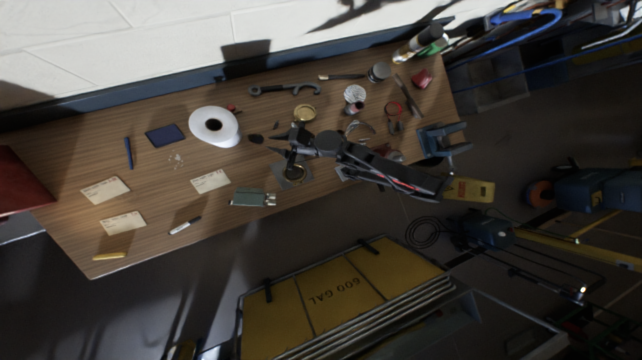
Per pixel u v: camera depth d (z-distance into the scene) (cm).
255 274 181.2
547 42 216.4
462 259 241.2
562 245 196.9
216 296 175.4
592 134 268.9
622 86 271.3
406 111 93.8
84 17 34.5
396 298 128.1
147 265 158.7
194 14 41.5
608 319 351.9
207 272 170.7
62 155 65.5
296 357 115.3
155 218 74.7
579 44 210.9
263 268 182.2
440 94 97.0
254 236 176.3
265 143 80.6
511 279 268.7
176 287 166.3
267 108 79.0
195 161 75.4
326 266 184.5
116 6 34.4
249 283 181.0
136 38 43.1
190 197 76.6
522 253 266.7
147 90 63.9
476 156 224.4
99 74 51.2
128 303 159.0
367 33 75.1
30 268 140.4
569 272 300.1
